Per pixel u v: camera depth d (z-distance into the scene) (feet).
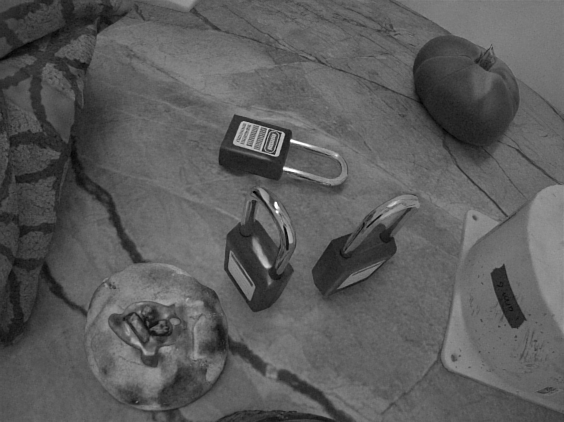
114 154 0.791
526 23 1.190
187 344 0.568
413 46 1.280
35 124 0.510
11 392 0.502
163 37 1.039
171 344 0.556
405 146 0.977
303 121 0.950
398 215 0.571
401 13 1.415
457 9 1.335
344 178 0.822
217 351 0.577
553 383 0.565
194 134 0.862
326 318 0.691
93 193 0.731
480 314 0.663
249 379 0.607
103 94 0.878
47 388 0.523
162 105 0.892
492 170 1.007
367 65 1.145
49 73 0.515
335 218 0.813
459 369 0.661
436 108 0.946
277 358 0.635
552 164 1.099
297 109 0.969
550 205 0.627
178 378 0.535
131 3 0.614
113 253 0.675
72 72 0.540
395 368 0.661
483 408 0.641
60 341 0.569
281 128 0.832
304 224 0.790
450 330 0.703
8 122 0.472
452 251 0.827
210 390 0.584
